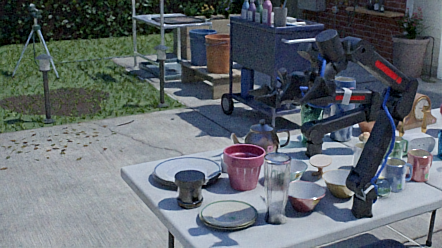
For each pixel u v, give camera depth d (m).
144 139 4.532
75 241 2.986
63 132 4.662
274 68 4.485
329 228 1.652
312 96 1.454
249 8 4.846
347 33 8.178
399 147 2.115
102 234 3.061
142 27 9.461
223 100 5.226
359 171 1.686
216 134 4.679
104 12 9.037
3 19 8.348
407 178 1.947
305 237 1.603
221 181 1.963
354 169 1.705
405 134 2.483
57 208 3.347
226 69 5.766
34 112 5.187
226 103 5.181
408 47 6.637
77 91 5.920
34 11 6.545
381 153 1.684
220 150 2.254
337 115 2.202
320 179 1.994
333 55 1.510
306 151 2.204
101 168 3.943
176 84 6.283
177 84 6.284
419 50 6.648
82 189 3.607
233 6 10.239
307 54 1.482
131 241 2.995
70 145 4.372
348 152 2.257
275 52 4.453
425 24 6.888
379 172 1.674
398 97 1.674
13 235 3.035
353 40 1.551
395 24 7.339
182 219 1.690
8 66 6.904
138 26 9.404
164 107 5.395
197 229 1.633
